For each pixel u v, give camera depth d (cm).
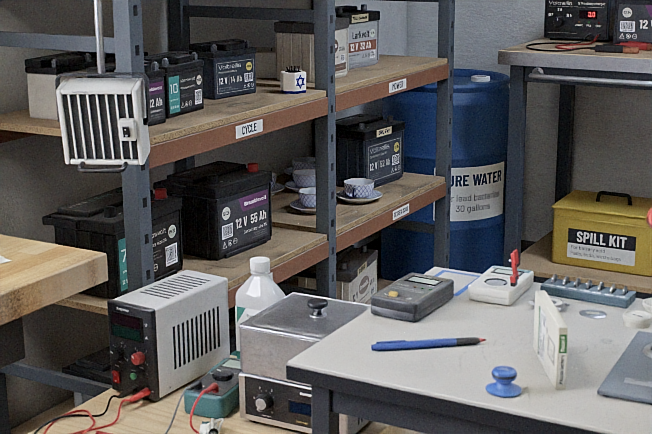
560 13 374.2
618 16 358.2
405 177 356.8
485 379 124.6
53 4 264.0
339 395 130.4
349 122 344.1
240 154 342.1
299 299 167.9
